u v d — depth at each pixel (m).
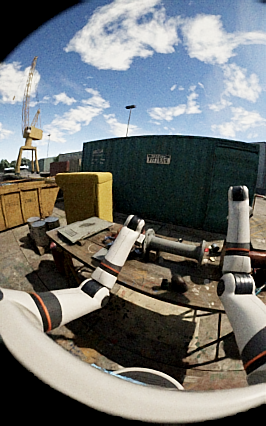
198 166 3.214
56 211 3.192
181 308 1.130
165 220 3.690
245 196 0.397
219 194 3.119
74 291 0.237
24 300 0.081
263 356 0.062
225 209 3.120
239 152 2.780
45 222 1.513
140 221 0.500
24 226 1.833
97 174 1.448
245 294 0.238
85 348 0.450
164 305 1.154
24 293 0.096
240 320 0.160
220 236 3.094
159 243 0.851
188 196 3.390
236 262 0.302
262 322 0.125
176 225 3.571
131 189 3.860
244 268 0.295
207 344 0.623
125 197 3.932
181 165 3.295
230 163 2.910
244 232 0.339
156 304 1.156
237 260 0.303
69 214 1.472
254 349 0.084
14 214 1.562
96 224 1.171
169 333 0.815
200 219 3.441
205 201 3.323
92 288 0.294
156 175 3.563
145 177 3.651
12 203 1.498
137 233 0.486
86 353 0.405
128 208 4.004
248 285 0.249
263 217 5.344
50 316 0.112
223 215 3.178
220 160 2.965
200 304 0.522
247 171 2.807
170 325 0.907
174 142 3.231
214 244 1.069
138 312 1.014
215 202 3.154
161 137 3.330
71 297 0.202
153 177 3.573
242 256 0.307
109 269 0.364
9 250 0.979
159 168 3.487
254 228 3.811
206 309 0.502
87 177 1.415
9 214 1.418
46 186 2.420
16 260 0.925
